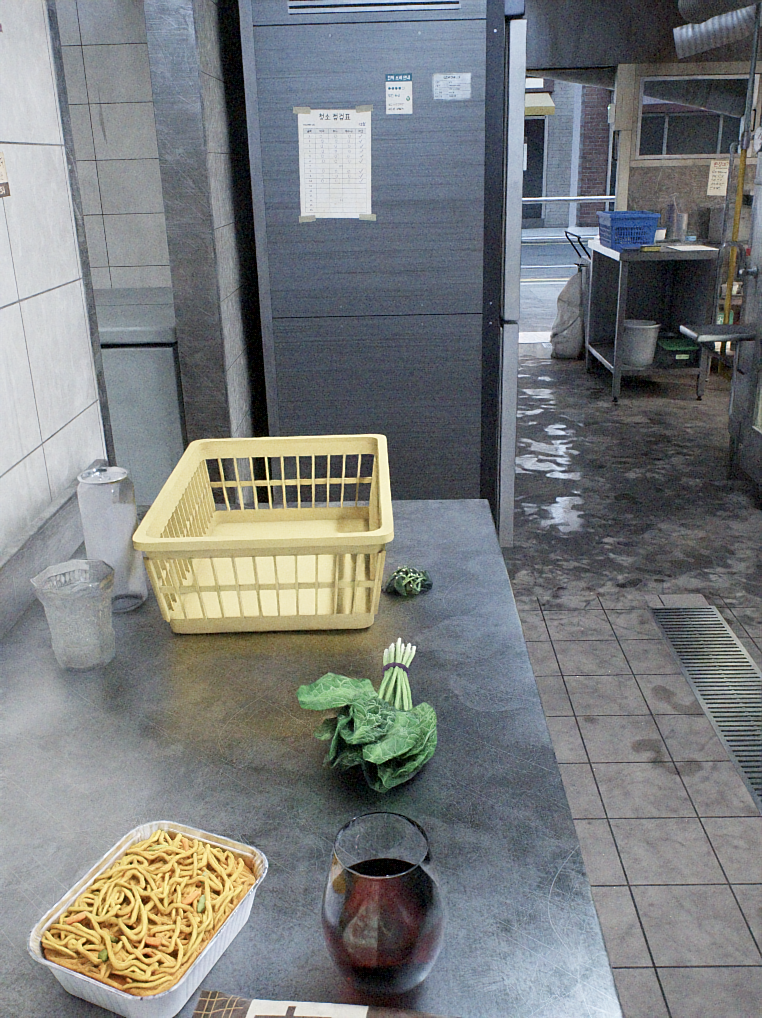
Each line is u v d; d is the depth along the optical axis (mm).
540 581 3144
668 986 1595
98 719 909
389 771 798
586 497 3907
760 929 1707
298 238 2740
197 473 1322
